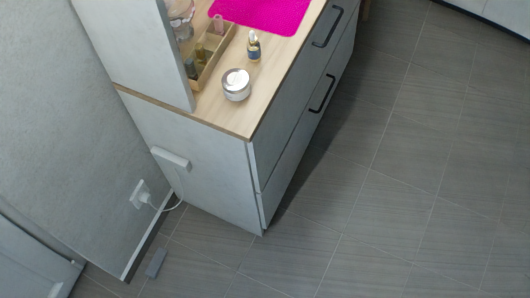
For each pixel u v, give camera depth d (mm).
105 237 1421
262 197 1403
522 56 2105
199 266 1719
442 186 1813
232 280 1691
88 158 1184
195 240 1767
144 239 1696
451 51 2126
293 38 1168
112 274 1554
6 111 829
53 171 1056
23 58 822
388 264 1683
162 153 1389
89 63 1040
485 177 1818
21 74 834
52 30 873
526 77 2044
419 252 1696
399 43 2156
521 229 1700
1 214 1161
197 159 1335
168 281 1696
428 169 1851
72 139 1087
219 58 1146
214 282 1688
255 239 1758
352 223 1766
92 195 1266
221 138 1123
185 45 1177
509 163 1839
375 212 1781
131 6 797
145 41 885
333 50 1583
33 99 899
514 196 1769
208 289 1677
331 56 1601
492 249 1676
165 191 1741
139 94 1116
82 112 1088
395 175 1847
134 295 1674
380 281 1656
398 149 1899
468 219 1741
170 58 899
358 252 1712
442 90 2024
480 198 1777
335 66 1737
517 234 1693
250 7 1223
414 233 1732
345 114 1988
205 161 1317
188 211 1823
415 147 1899
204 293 1670
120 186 1403
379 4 2281
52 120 987
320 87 1610
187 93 1009
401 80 2057
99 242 1394
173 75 956
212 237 1769
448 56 2112
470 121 1944
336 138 1937
